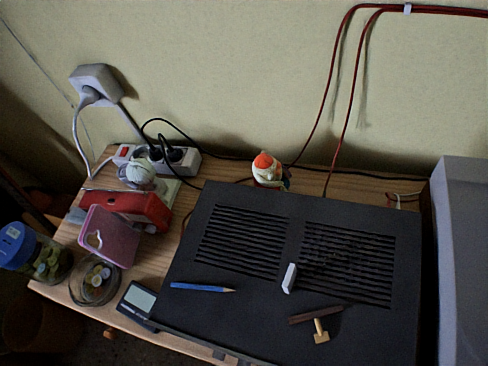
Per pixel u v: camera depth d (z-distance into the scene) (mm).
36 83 644
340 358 325
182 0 383
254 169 488
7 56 580
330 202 438
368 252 386
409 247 377
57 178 1228
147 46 470
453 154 486
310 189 573
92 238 618
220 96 528
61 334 1106
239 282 401
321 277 382
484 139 436
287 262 402
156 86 551
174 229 588
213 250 435
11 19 480
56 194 955
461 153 478
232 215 461
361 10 332
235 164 647
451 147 474
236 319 375
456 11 292
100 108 666
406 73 385
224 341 362
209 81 504
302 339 345
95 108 672
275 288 386
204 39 431
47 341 1044
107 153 759
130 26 442
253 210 458
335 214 426
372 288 360
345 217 420
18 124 867
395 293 350
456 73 360
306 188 576
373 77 408
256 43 414
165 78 526
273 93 488
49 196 935
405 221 397
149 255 567
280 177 505
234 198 478
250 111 541
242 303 384
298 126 541
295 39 392
